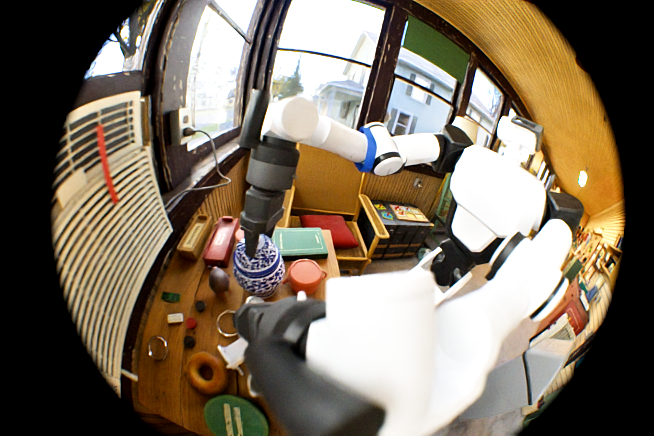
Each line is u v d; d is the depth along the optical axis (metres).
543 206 0.201
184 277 0.351
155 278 0.269
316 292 0.449
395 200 1.944
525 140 0.209
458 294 1.356
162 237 0.231
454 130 0.420
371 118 1.350
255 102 0.206
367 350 0.057
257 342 0.085
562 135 0.921
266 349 0.075
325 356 0.071
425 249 1.793
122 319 0.072
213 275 0.337
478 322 0.083
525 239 0.143
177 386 0.112
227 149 0.783
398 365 0.051
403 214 1.493
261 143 0.240
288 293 0.426
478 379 0.050
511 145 0.255
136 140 0.138
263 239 0.337
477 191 0.329
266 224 0.274
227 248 0.444
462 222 0.394
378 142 0.382
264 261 0.313
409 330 0.058
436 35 0.870
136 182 0.148
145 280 0.225
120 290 0.091
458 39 0.853
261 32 0.703
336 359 0.064
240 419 0.107
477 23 0.510
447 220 0.470
